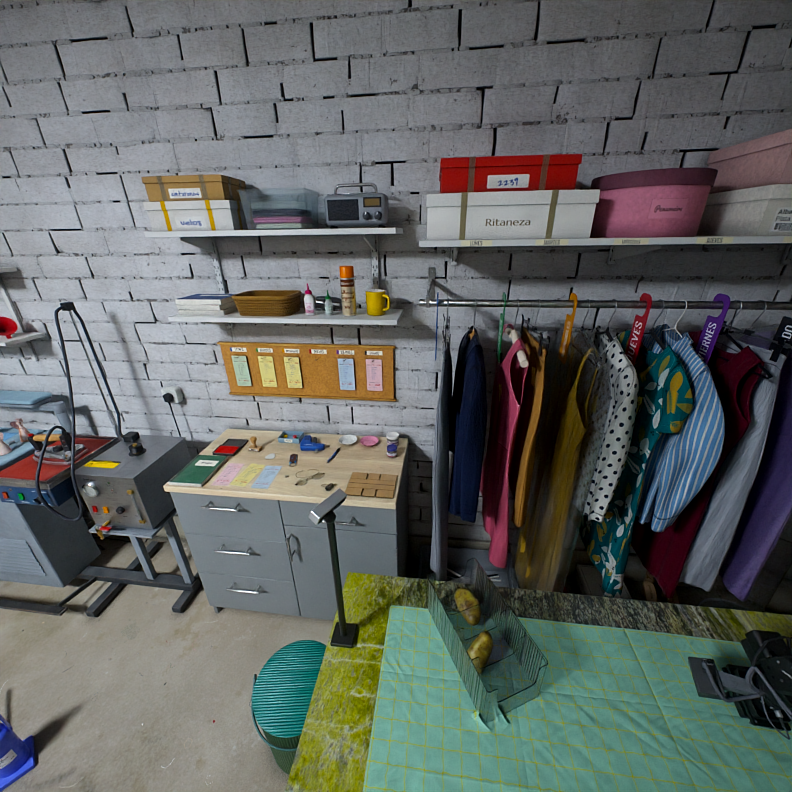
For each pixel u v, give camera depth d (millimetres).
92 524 2458
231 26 1253
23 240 1677
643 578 2048
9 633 1844
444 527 1361
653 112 1209
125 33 1299
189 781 1334
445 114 1283
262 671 1362
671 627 991
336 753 760
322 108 1319
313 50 1266
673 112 1202
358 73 1264
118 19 1285
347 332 1668
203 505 1571
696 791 701
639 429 1214
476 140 1304
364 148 1357
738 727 790
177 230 1351
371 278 1554
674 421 1048
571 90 1212
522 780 718
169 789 1315
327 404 1844
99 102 1402
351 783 718
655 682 870
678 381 1037
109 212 1575
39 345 1912
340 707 834
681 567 1329
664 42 1136
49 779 1344
